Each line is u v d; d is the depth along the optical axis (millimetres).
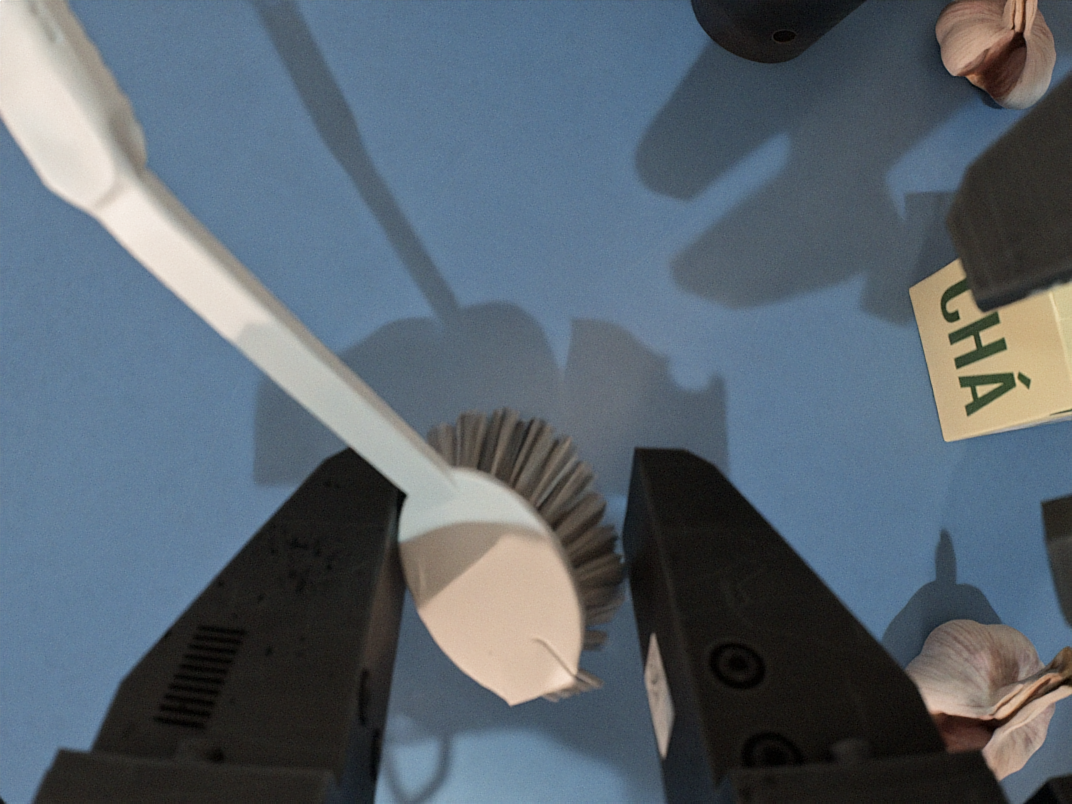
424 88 258
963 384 232
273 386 231
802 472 240
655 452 136
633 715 220
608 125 260
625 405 240
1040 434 251
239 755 80
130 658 210
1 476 218
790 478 239
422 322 240
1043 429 252
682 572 109
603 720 219
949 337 236
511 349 240
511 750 215
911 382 250
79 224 237
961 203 72
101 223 238
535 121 258
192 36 256
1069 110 63
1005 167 68
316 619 99
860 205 263
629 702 221
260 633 96
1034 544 242
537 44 266
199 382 230
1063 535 68
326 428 230
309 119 252
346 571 107
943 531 240
